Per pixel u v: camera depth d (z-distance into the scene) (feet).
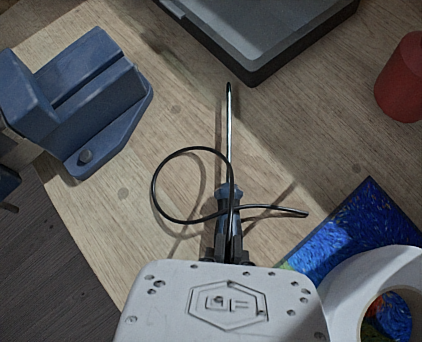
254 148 1.229
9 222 4.392
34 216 4.384
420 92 1.008
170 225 1.166
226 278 0.556
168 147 1.263
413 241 1.056
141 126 1.304
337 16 1.298
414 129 1.193
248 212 1.155
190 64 1.379
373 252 0.898
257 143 1.234
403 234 1.069
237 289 0.528
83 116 1.121
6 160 1.094
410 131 1.192
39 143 1.059
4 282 4.107
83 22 1.539
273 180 1.184
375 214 1.103
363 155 1.180
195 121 1.288
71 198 1.235
